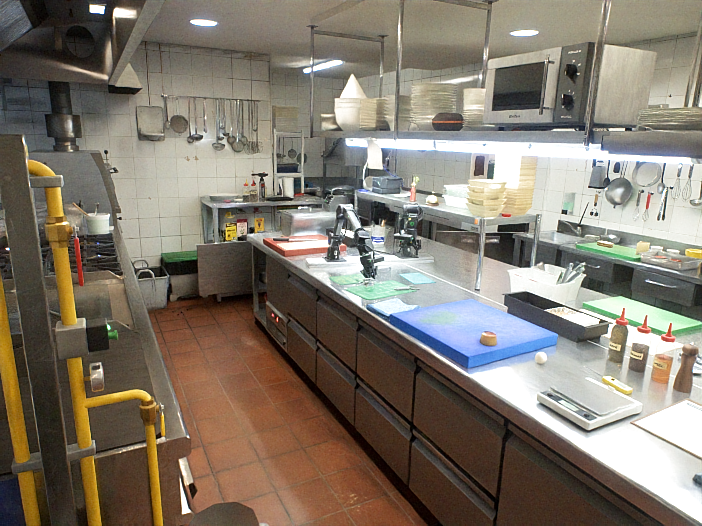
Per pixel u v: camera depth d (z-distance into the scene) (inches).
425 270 128.79
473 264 136.35
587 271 152.21
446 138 96.41
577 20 130.58
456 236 190.56
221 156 208.49
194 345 158.14
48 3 130.52
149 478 50.20
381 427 97.67
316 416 119.65
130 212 197.38
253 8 134.56
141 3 60.16
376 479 98.04
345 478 98.10
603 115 71.54
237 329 172.07
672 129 62.78
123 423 52.70
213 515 8.84
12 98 171.47
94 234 145.12
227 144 208.46
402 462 91.65
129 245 200.11
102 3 126.58
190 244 211.20
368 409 101.97
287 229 167.67
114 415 54.15
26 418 53.17
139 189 196.91
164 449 50.21
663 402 65.47
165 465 50.67
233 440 109.41
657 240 154.23
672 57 146.02
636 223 160.52
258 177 217.90
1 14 114.38
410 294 108.48
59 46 147.76
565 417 61.28
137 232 200.34
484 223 108.70
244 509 9.00
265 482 96.39
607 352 80.79
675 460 53.43
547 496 60.93
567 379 71.18
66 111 162.49
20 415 41.09
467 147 107.98
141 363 66.53
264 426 114.98
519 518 65.65
